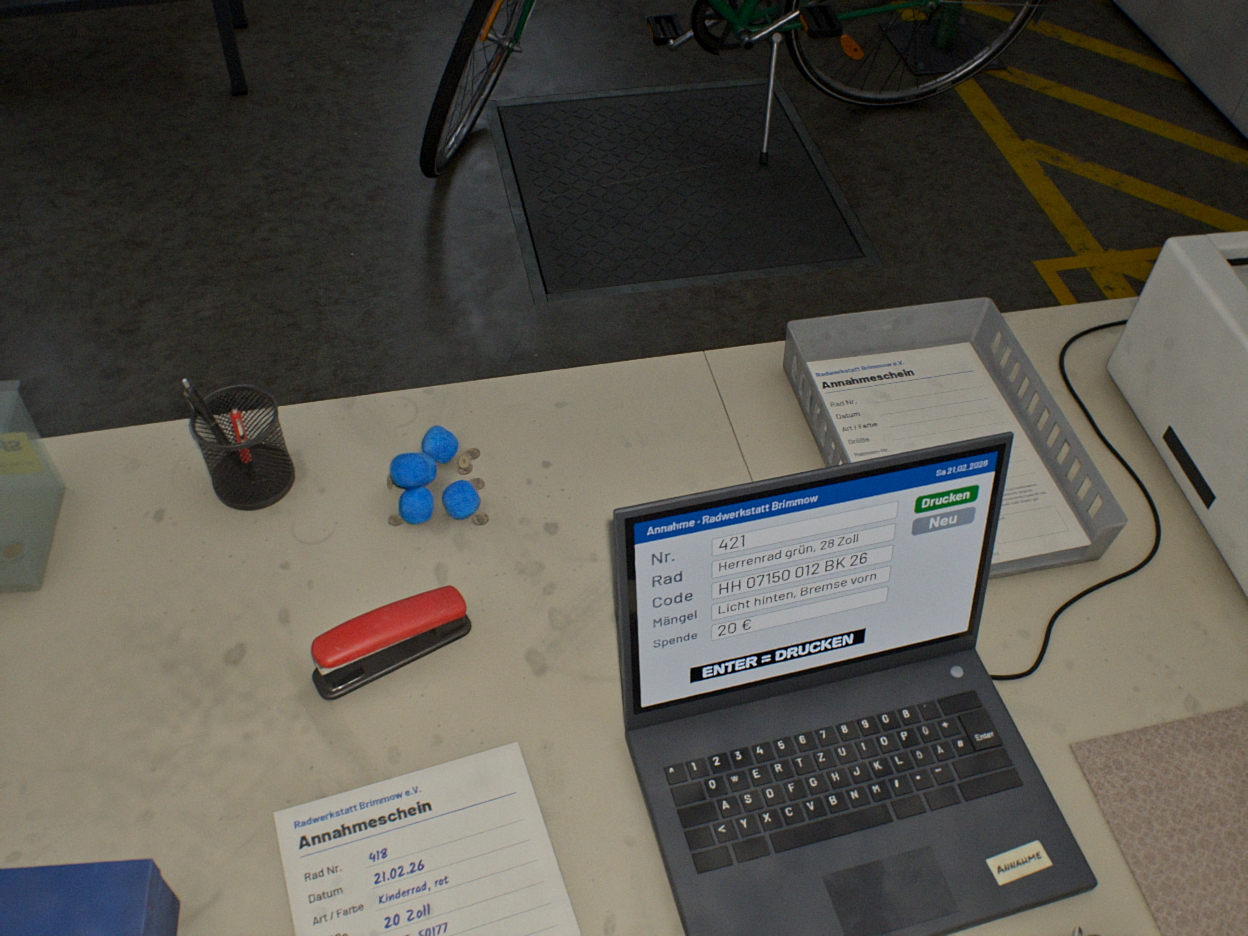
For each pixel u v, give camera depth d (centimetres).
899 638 101.8
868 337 130.6
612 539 114.3
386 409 124.4
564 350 239.8
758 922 88.7
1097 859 94.5
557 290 252.1
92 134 284.1
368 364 235.1
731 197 275.9
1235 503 111.2
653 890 91.8
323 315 244.1
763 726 99.7
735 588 93.1
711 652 96.3
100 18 321.0
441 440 117.2
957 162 289.3
